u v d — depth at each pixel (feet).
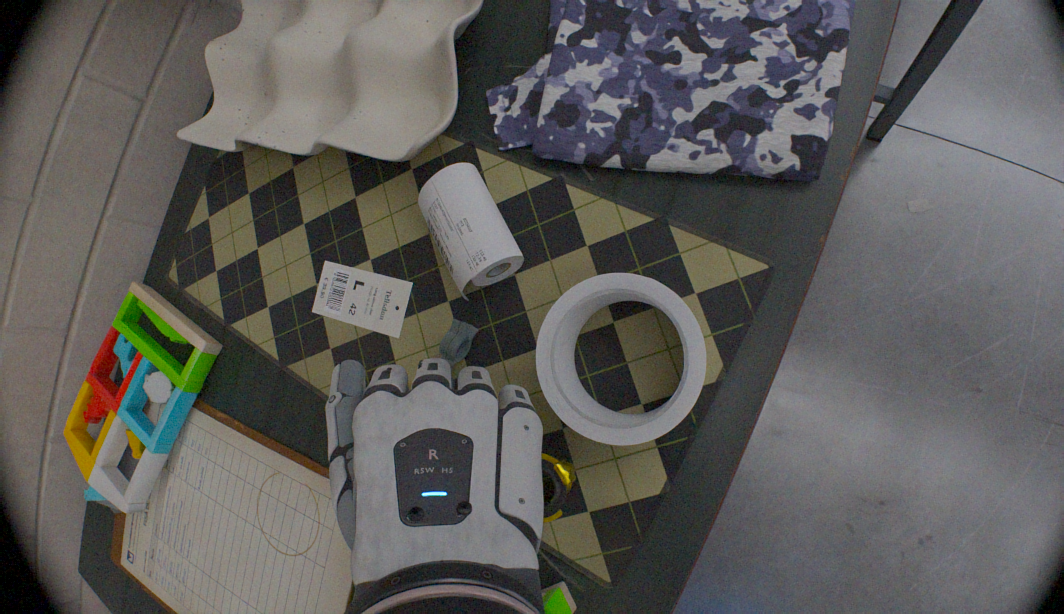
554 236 1.197
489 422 0.668
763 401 1.035
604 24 1.187
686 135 1.091
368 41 1.229
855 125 1.029
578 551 1.101
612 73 1.170
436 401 0.677
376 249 1.348
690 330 0.926
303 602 1.305
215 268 1.532
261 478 1.388
